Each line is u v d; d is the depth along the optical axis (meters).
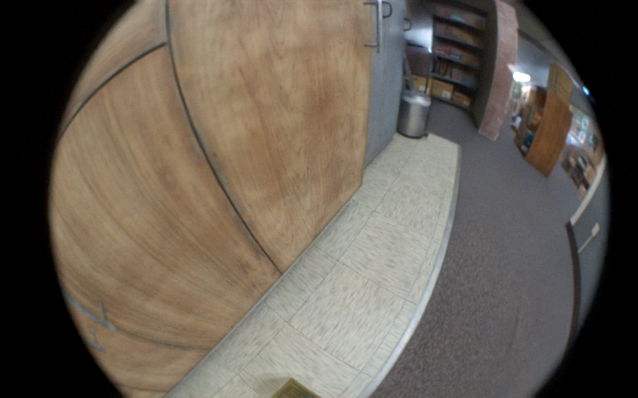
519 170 1.077
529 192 0.864
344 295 0.578
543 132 0.799
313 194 0.440
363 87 0.402
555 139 0.662
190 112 0.137
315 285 0.608
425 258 0.646
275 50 0.176
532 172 1.075
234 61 0.144
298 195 0.389
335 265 0.659
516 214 0.734
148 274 0.143
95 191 0.057
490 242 0.645
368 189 0.926
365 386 0.347
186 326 0.221
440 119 1.712
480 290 0.505
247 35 0.131
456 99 2.176
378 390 0.330
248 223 0.296
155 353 0.136
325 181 0.462
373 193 0.905
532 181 0.966
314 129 0.333
